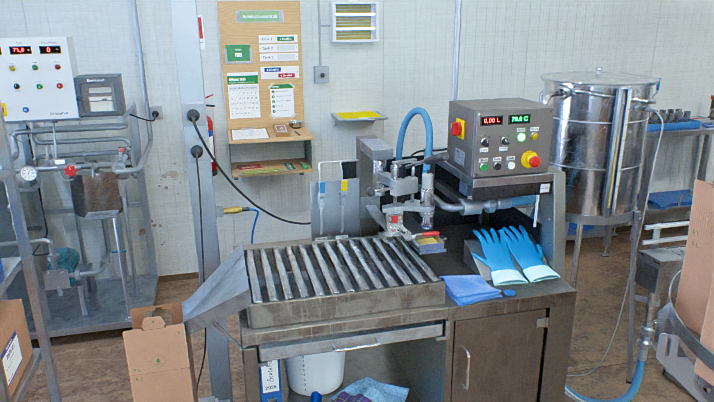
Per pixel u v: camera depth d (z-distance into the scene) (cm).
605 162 245.0
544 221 209.7
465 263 214.4
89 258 377.2
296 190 397.2
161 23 344.7
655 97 444.2
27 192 326.4
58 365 301.7
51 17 329.7
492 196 198.1
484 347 191.3
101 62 343.2
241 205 391.0
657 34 427.8
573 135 246.5
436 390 200.3
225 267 202.5
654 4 419.6
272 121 376.7
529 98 418.5
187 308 195.5
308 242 214.7
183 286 387.2
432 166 238.6
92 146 356.6
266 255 203.4
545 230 209.6
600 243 452.2
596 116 239.9
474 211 210.9
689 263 157.9
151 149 365.5
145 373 182.5
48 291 355.7
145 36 344.6
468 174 197.7
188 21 185.5
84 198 320.2
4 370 183.9
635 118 241.1
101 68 344.2
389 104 394.3
